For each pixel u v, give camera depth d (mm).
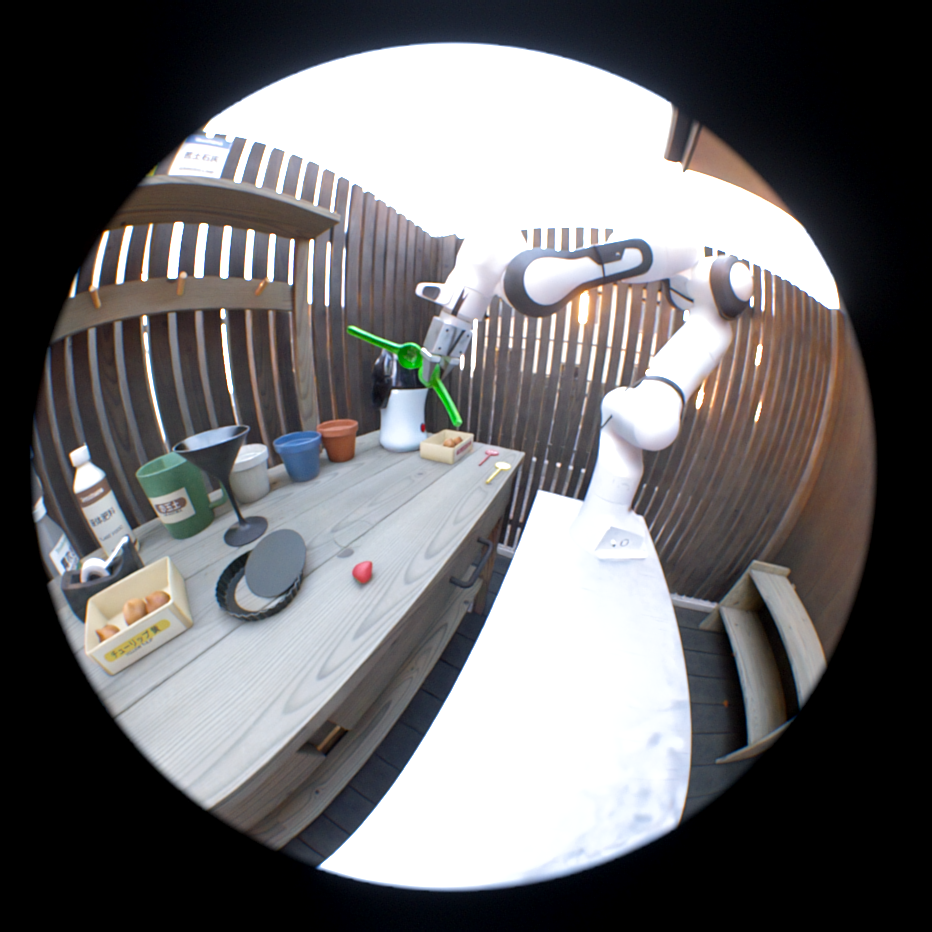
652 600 354
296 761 103
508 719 207
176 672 94
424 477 522
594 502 490
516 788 124
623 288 659
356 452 647
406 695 482
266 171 228
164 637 111
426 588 261
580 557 487
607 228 578
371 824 76
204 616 161
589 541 500
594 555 485
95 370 443
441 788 128
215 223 201
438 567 288
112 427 187
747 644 431
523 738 182
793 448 437
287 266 422
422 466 577
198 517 272
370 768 388
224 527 301
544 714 208
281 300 407
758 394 498
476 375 1102
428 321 1029
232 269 312
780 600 358
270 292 376
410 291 854
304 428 578
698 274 223
